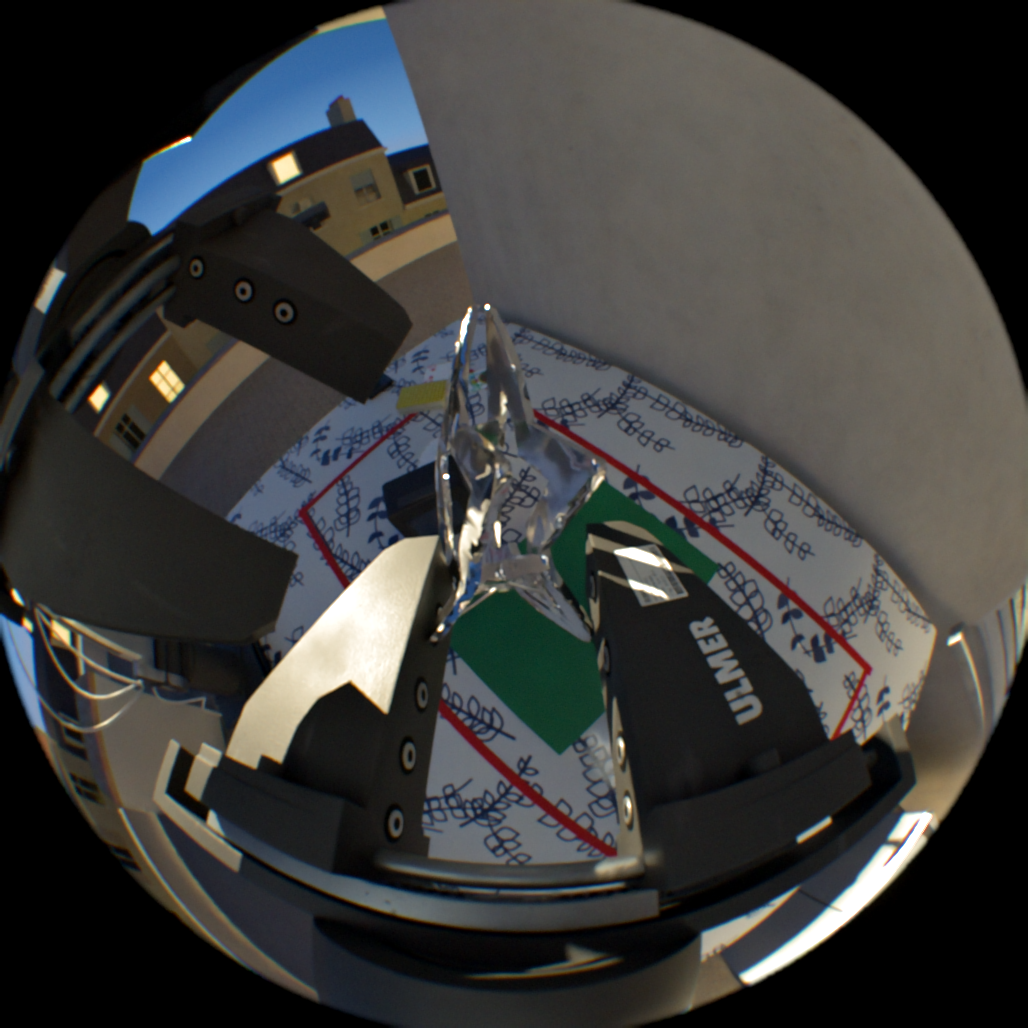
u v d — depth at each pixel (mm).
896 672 228
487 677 364
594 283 502
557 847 255
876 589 300
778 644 317
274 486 577
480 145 356
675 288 400
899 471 257
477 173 424
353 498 521
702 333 425
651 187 283
